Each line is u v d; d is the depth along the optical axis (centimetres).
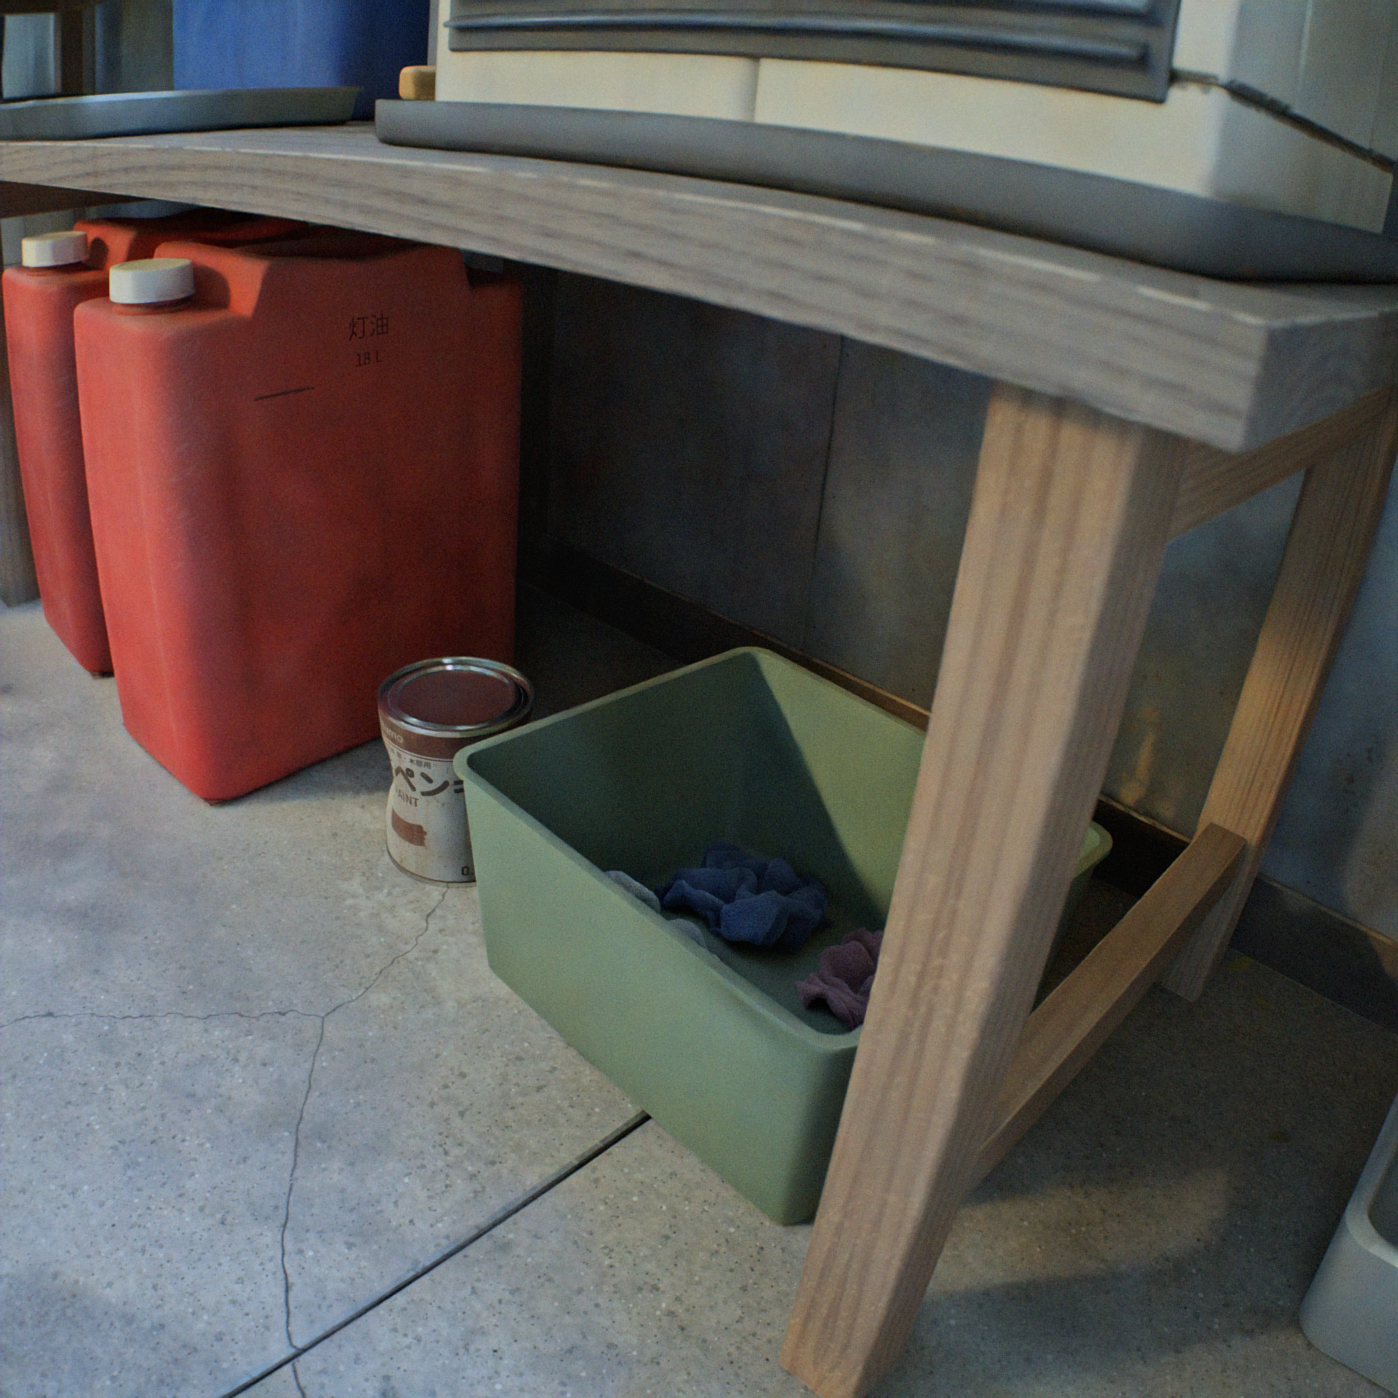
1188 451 30.5
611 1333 52.9
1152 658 81.2
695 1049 58.8
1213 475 35.7
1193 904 64.4
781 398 97.7
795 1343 50.3
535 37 44.3
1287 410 25.1
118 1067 63.8
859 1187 43.5
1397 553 66.3
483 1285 54.6
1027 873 33.8
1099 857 64.5
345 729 95.0
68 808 85.7
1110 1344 53.4
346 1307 52.4
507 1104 65.6
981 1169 49.7
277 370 77.1
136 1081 63.1
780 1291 55.9
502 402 94.8
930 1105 39.4
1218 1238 59.4
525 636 119.0
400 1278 54.5
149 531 77.7
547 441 120.4
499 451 96.6
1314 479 61.3
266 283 73.6
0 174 75.1
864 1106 41.8
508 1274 55.4
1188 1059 72.5
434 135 47.0
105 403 77.6
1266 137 31.0
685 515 110.0
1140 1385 51.1
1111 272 25.5
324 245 84.2
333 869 83.1
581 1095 66.8
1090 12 29.2
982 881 34.9
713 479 106.1
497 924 71.4
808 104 37.1
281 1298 52.2
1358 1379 50.6
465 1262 55.7
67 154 63.9
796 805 84.7
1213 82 28.0
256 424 77.7
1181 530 35.0
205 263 77.6
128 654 88.5
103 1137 59.1
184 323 71.4
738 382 100.4
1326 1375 51.0
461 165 38.2
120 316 73.5
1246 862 71.5
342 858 84.3
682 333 103.1
